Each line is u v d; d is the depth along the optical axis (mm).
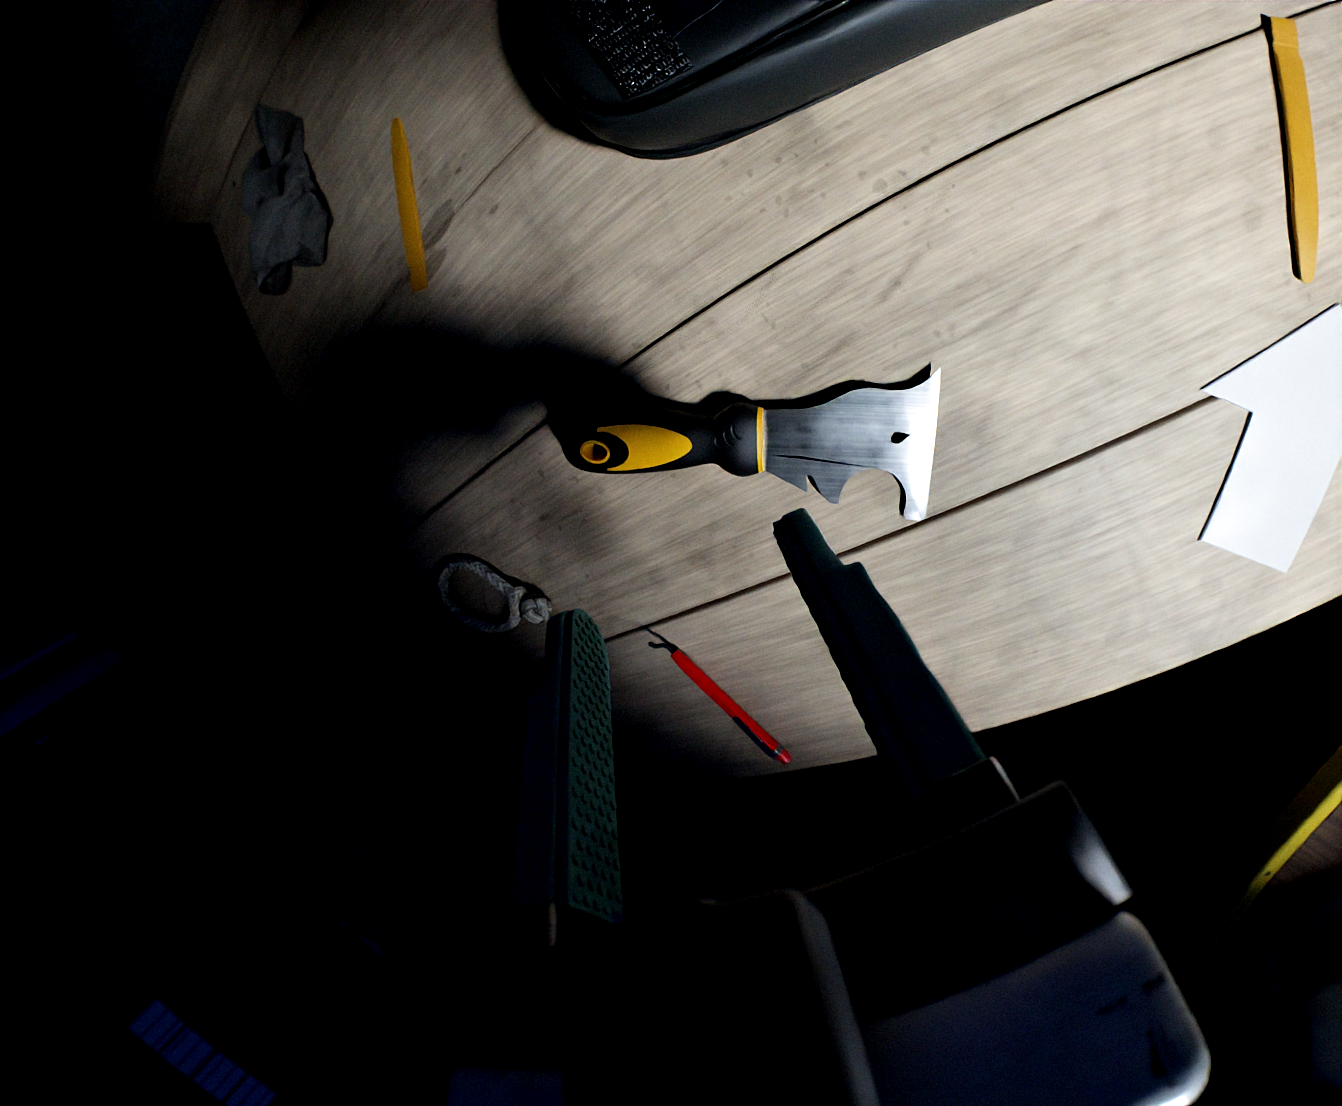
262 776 3328
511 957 70
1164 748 381
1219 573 178
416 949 1095
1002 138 158
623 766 408
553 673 139
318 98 262
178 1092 1554
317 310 342
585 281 255
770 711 324
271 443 691
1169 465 176
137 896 2120
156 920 2147
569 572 341
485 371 303
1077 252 161
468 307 289
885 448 227
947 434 218
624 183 225
